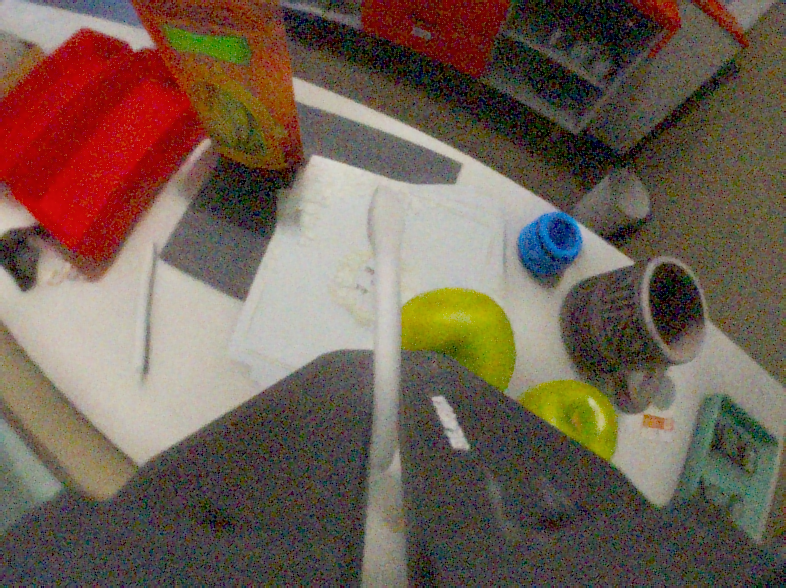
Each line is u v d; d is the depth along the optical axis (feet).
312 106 1.075
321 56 4.922
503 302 0.948
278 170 0.937
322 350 0.820
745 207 2.182
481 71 3.990
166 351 0.803
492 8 3.055
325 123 1.060
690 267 2.711
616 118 4.392
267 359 0.791
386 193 0.381
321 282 0.859
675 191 3.421
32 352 0.706
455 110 4.938
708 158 2.926
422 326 0.579
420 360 0.289
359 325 0.850
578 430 0.642
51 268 0.788
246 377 0.826
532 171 4.823
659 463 0.919
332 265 0.875
